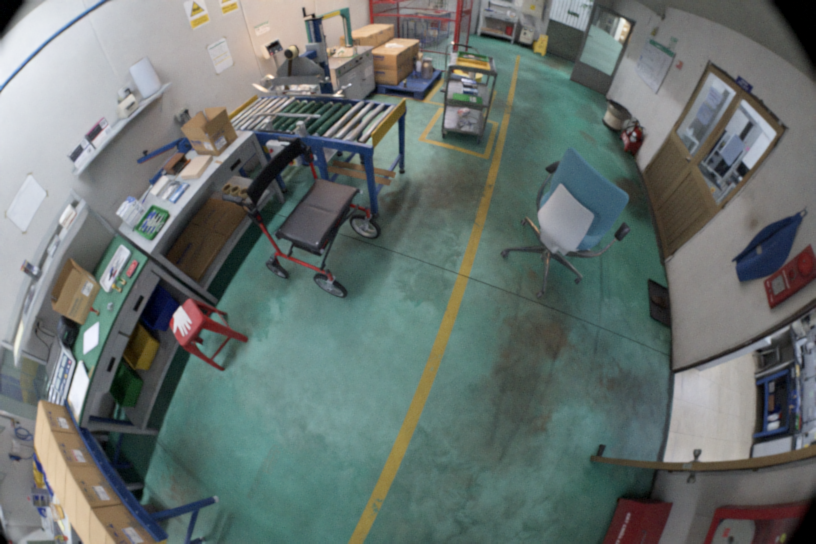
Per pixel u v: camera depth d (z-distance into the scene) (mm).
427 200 2226
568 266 1793
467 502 1236
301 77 1435
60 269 807
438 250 2001
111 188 1091
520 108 3087
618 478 1168
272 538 1087
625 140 2790
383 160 2476
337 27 2477
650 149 2351
